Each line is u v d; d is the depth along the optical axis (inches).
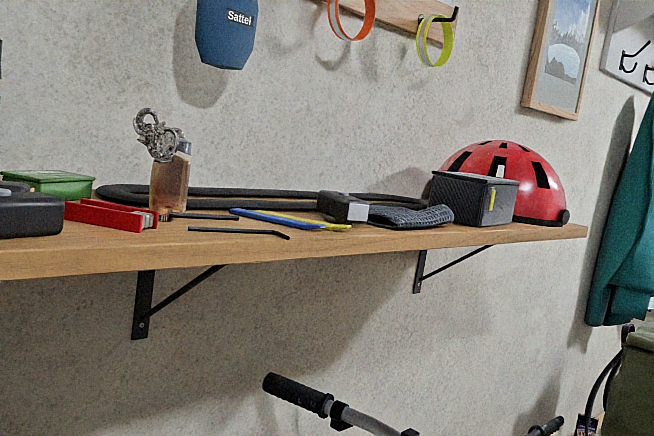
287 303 41.73
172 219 24.97
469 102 53.29
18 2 26.13
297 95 38.67
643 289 79.05
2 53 26.07
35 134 27.68
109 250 18.98
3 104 26.48
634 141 81.31
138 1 29.95
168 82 31.98
